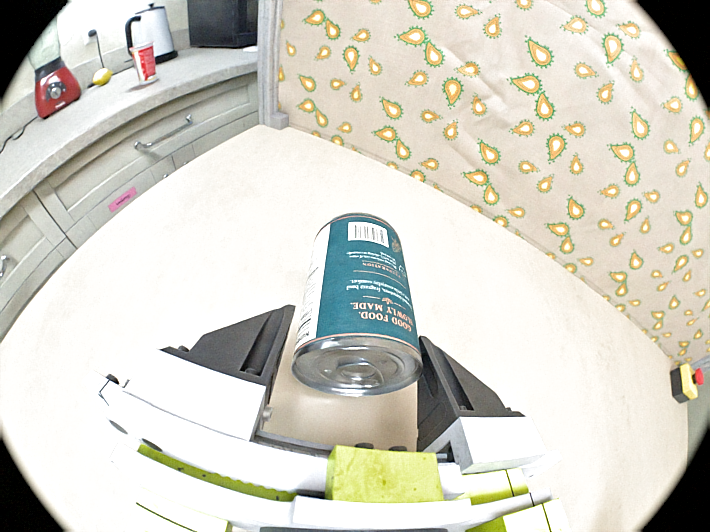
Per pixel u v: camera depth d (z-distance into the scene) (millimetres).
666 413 216
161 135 493
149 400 54
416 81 307
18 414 99
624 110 171
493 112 284
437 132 349
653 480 142
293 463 55
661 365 282
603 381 252
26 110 294
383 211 361
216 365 77
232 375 76
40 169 233
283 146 425
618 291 326
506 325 284
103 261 238
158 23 466
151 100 392
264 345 103
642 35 90
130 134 408
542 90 226
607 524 121
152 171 520
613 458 181
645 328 318
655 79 114
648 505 116
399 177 420
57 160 261
